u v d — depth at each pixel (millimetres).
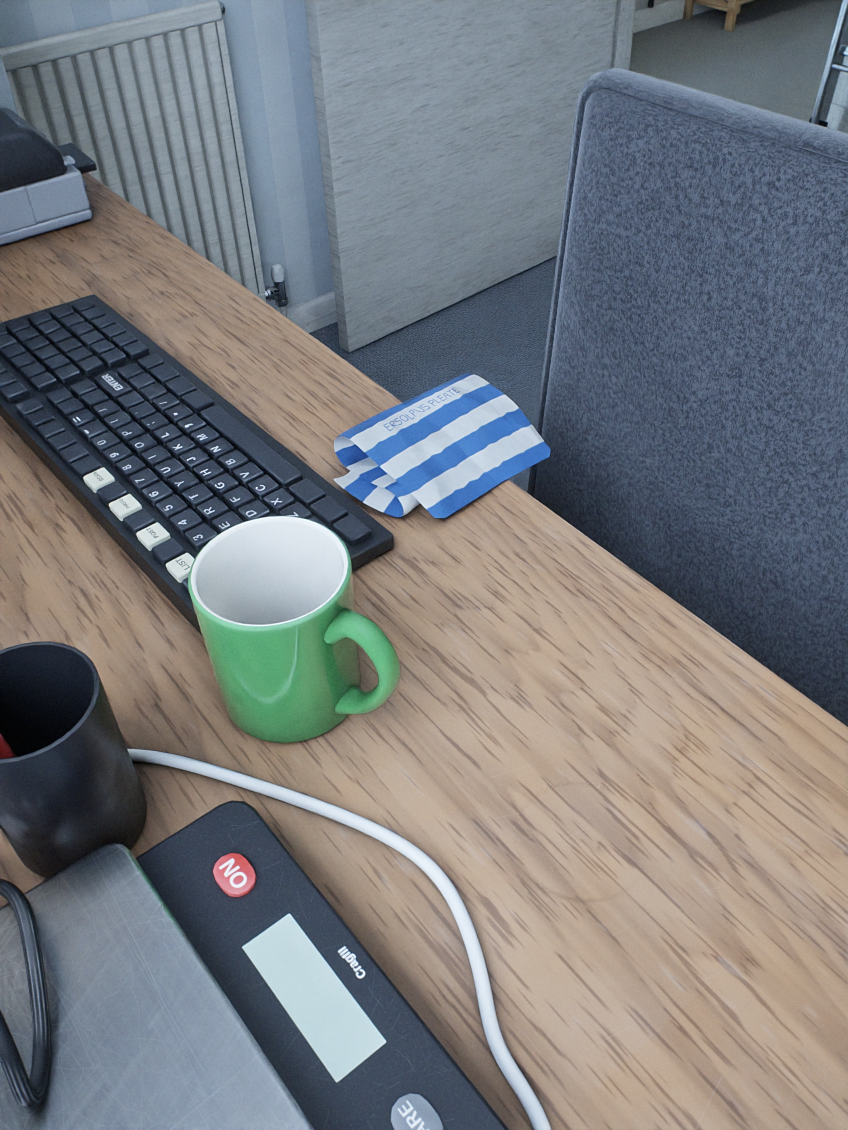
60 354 789
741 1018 424
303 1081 384
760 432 695
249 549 531
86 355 789
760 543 728
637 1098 403
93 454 698
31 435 715
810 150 595
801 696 547
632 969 441
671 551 795
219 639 482
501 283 2407
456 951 450
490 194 2218
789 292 635
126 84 1651
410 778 517
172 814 506
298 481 676
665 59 3551
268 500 653
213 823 467
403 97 1927
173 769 526
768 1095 402
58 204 985
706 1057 413
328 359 812
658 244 694
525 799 506
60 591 626
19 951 409
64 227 1008
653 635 583
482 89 2046
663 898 465
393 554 641
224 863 450
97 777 447
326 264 2214
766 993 431
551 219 2396
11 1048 353
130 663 581
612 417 795
